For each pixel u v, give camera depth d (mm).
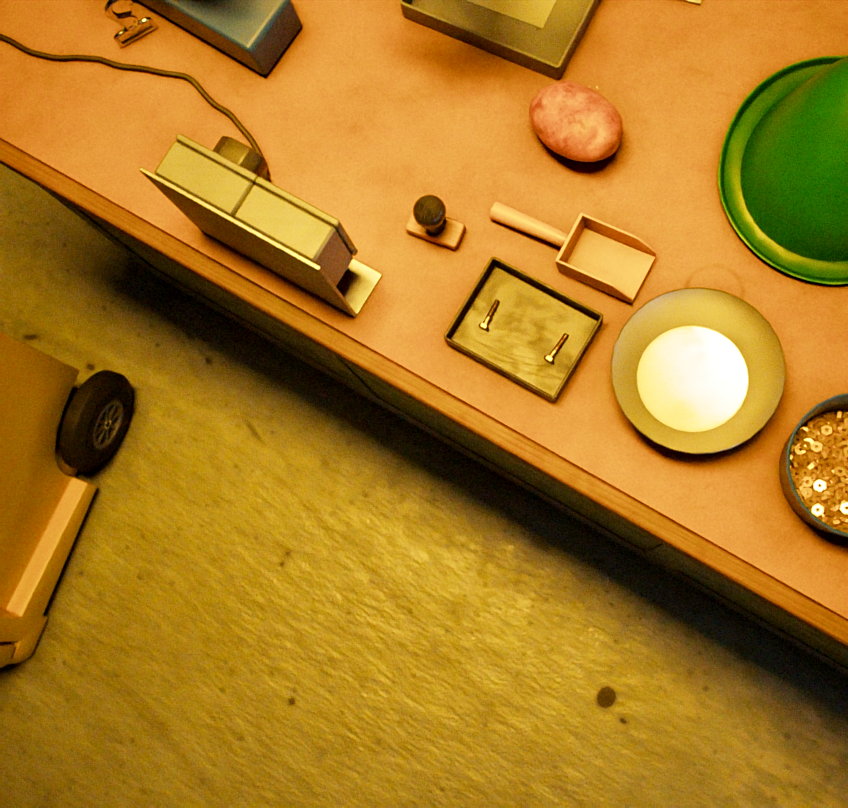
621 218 1090
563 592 1960
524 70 1130
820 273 1054
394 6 1160
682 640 1921
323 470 2050
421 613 1981
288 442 2068
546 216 1099
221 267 1128
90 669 2032
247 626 2013
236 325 2122
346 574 2010
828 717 1871
